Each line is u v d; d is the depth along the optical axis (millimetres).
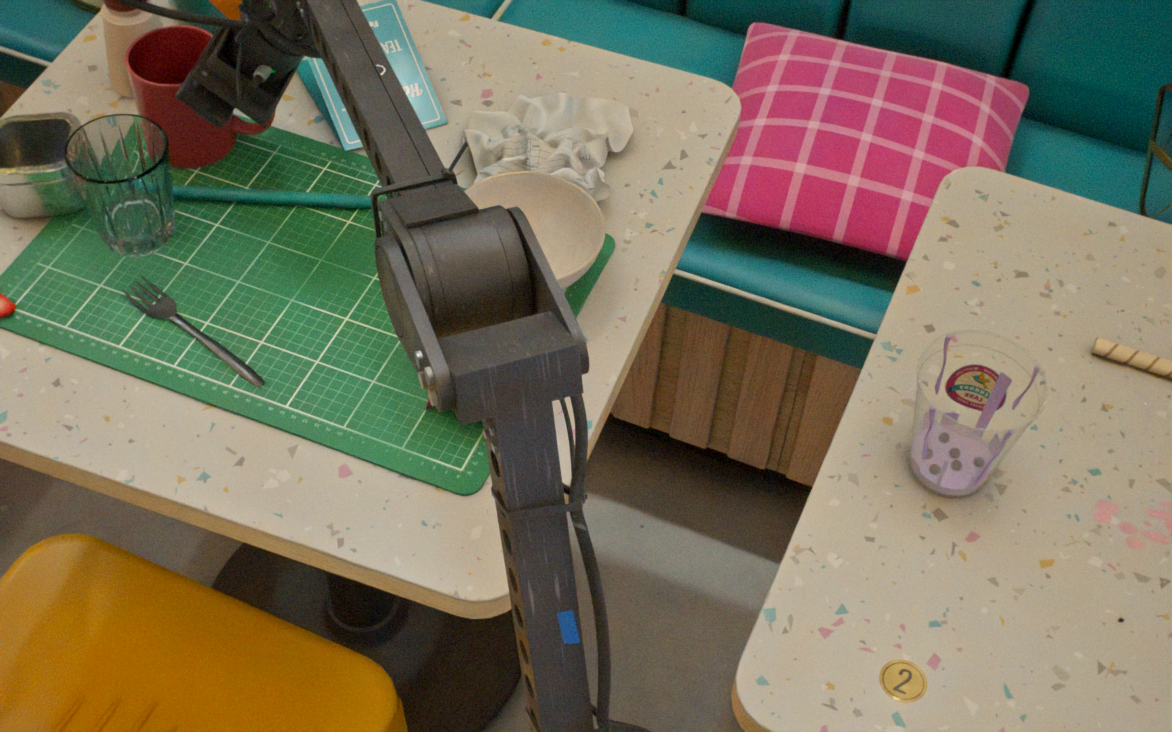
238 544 1990
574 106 1418
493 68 1469
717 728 1860
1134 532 1165
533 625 878
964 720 1060
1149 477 1200
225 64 1235
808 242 1763
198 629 1415
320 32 1041
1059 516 1172
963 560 1143
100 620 1418
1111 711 1070
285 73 1267
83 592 1434
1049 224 1372
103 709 1364
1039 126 1910
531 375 803
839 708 1062
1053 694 1076
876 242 1680
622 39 1975
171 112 1305
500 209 867
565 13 2002
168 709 1367
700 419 1955
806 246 1758
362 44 1021
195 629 1415
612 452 2112
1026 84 1887
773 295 1715
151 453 1168
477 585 1109
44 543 1460
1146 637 1109
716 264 1734
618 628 1940
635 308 1285
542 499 841
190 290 1269
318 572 1930
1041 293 1318
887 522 1161
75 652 1397
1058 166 1864
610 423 2144
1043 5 1809
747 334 1819
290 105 1422
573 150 1361
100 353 1223
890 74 1788
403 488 1159
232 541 1993
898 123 1731
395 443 1181
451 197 882
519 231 864
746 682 1071
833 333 1715
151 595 1433
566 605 880
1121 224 1377
